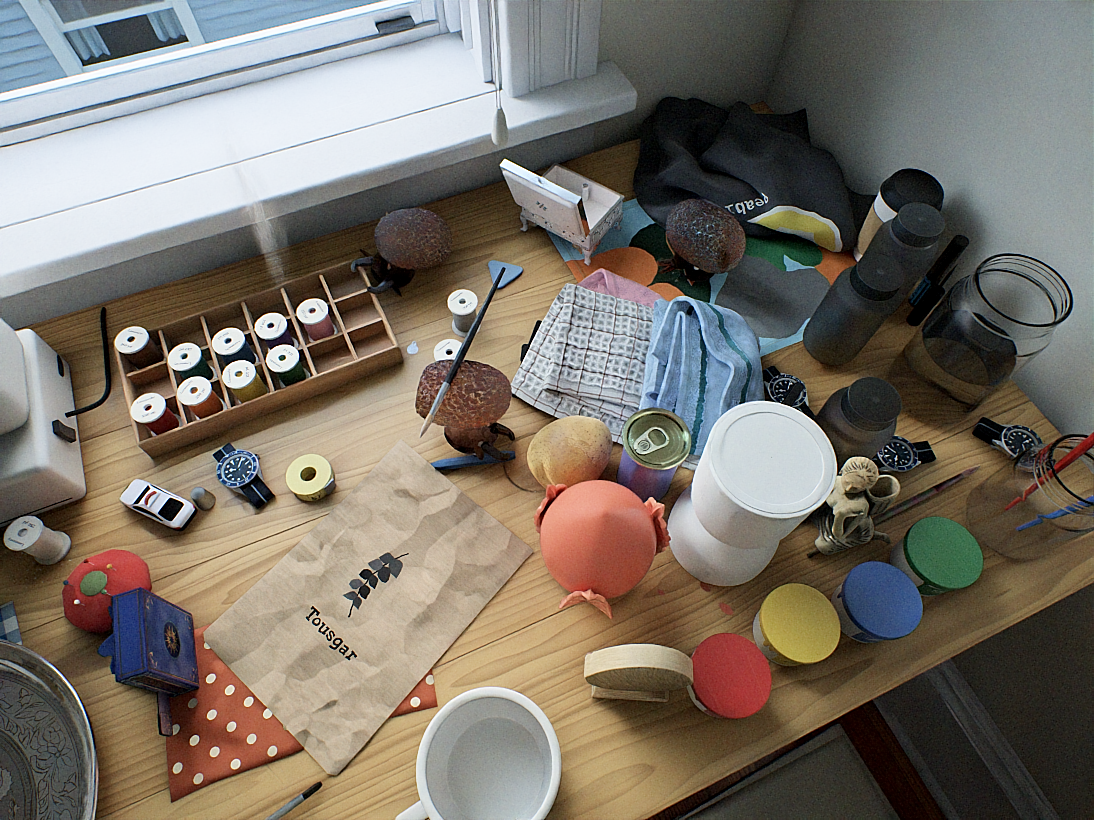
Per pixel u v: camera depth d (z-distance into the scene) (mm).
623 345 725
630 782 571
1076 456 598
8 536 620
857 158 897
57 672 580
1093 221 652
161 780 569
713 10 857
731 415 538
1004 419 738
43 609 634
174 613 596
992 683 1016
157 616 564
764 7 886
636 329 730
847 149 908
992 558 665
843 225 814
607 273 759
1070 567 661
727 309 741
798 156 880
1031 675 937
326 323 747
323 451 712
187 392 687
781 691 606
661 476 632
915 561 613
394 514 679
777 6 893
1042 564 662
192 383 692
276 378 748
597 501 548
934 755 1192
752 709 554
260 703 596
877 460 702
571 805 563
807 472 517
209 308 761
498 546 664
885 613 591
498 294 811
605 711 597
